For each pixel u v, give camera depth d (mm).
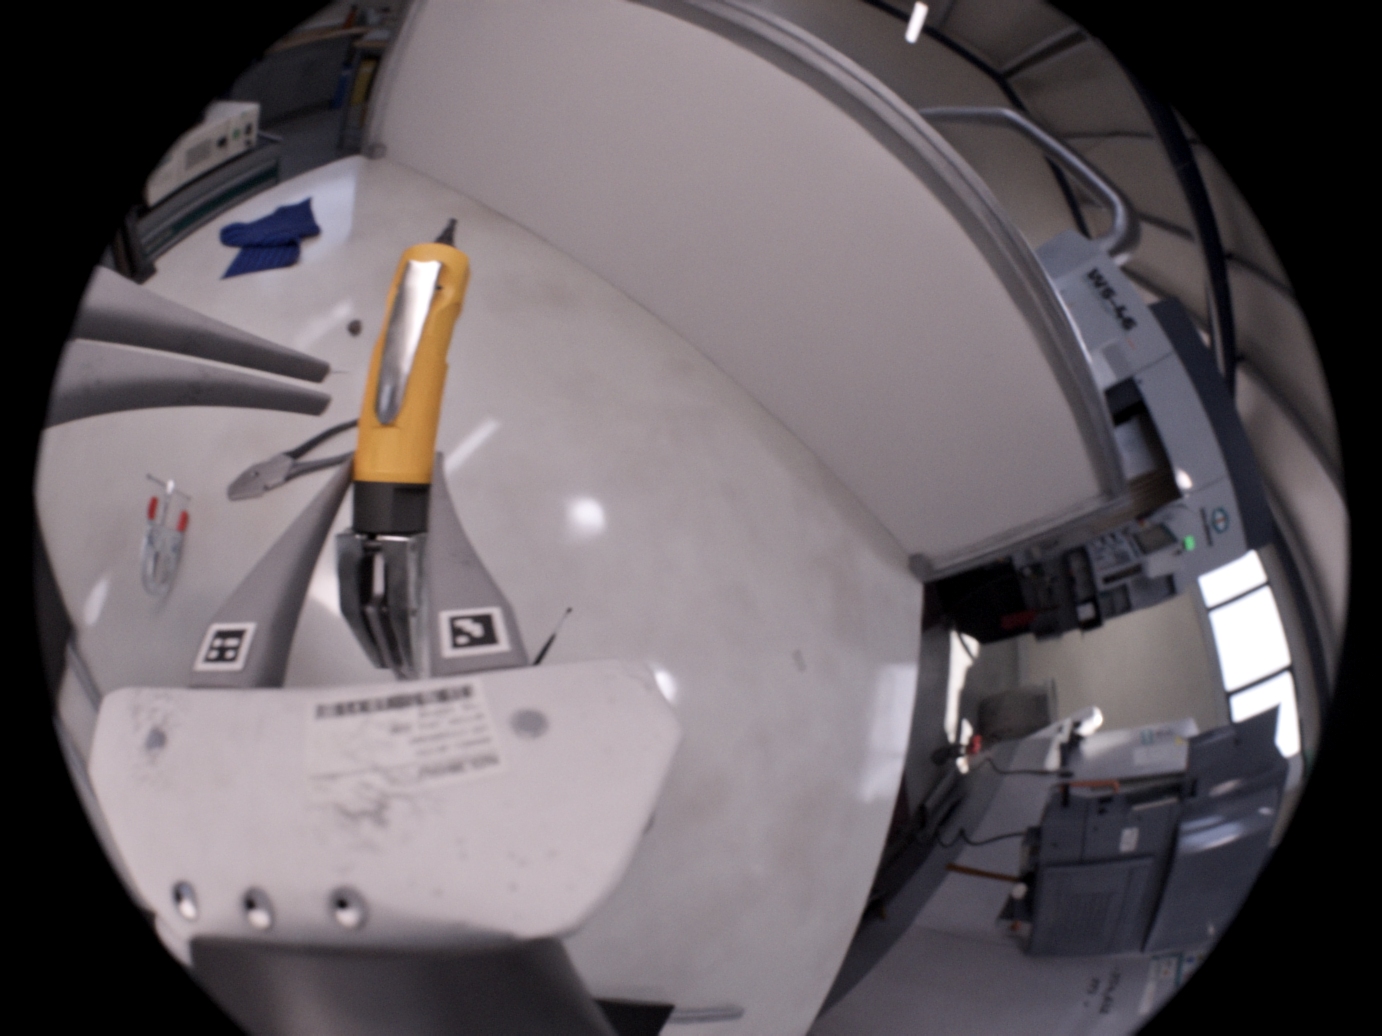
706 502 612
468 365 458
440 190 507
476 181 512
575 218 566
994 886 833
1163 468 1600
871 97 245
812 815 529
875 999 559
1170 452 1083
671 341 702
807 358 669
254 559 248
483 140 429
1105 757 1156
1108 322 1224
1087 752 1302
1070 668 3034
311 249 328
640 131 402
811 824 522
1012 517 721
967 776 1884
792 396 746
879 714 692
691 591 544
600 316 623
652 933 341
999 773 1604
